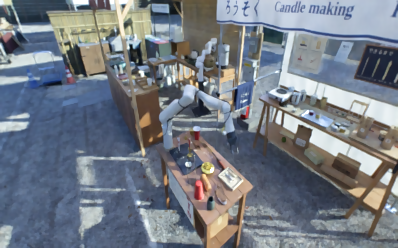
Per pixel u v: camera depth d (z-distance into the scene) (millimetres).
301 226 2018
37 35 13448
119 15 2035
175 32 4617
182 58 4600
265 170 2679
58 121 3806
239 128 3584
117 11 2010
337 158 2235
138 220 2087
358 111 2231
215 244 1510
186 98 1308
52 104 4441
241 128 3552
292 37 2664
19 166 2787
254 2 1440
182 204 1619
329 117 2203
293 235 1937
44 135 3427
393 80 1888
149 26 7145
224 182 1445
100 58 6012
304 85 2710
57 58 7955
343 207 2196
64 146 3157
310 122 2118
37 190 2421
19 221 2085
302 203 2241
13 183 2542
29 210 2196
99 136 3388
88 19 5884
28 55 8458
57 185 2489
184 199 1534
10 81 5753
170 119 1583
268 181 2535
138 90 2749
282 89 2685
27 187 2464
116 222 2066
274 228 1998
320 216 2113
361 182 2087
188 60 4315
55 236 1945
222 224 1581
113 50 6109
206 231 1283
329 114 2260
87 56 5769
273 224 2030
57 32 5525
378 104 2059
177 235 1951
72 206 2229
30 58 8028
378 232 1954
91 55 5826
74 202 2275
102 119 3897
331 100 2445
